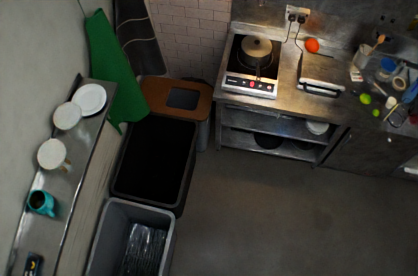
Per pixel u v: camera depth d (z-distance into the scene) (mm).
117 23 1725
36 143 1221
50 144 1180
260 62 1919
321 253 2416
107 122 1915
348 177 2680
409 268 2306
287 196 2626
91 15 1441
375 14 1241
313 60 1949
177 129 2310
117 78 1706
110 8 1615
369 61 2100
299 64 2028
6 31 901
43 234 1169
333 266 2365
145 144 2459
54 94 1291
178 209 2167
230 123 2332
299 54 2119
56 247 1148
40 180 1266
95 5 1451
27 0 960
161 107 2237
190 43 2494
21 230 1160
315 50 2054
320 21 1979
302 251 2430
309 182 2672
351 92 1986
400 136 1878
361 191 2622
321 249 2430
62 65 1304
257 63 1850
